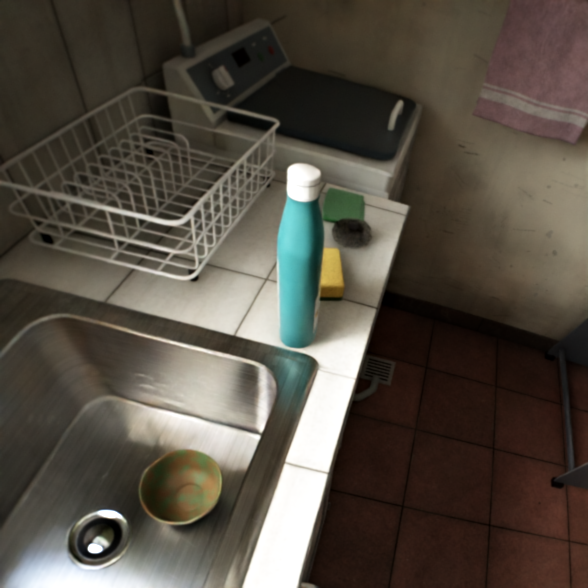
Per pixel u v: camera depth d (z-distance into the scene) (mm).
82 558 526
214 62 813
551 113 973
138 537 562
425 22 998
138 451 629
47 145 548
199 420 683
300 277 482
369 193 900
